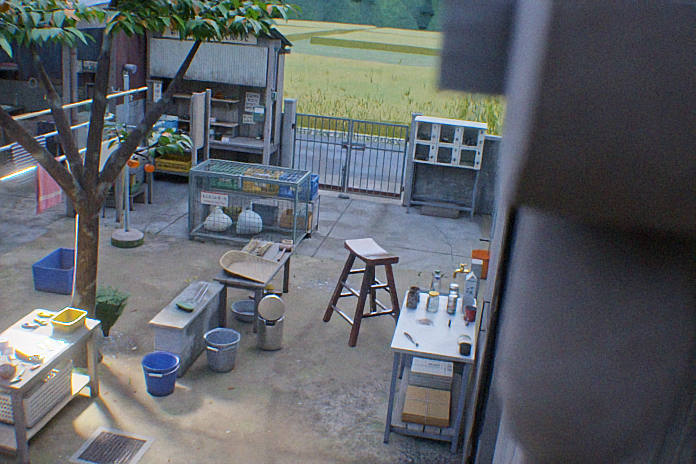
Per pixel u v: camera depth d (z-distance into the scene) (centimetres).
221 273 566.4
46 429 416.4
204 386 483.4
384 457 423.4
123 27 389.3
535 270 20.1
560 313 19.6
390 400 428.2
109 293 527.0
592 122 11.9
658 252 18.0
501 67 20.8
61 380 425.1
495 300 379.8
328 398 483.1
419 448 435.0
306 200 781.6
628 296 18.5
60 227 767.4
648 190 13.0
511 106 17.0
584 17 11.0
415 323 449.3
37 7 378.4
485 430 406.0
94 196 459.2
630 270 18.3
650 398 19.6
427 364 492.7
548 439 21.3
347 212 917.0
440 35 20.9
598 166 12.7
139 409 448.4
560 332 19.7
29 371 378.2
